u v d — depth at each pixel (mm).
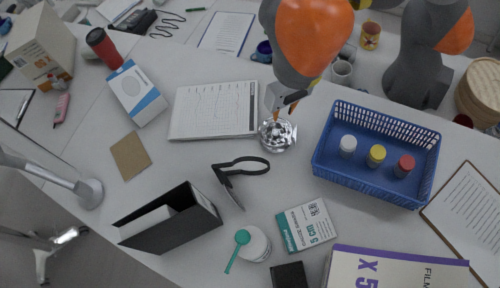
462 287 437
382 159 743
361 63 1251
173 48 1127
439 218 698
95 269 1853
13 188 2280
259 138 896
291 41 465
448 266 459
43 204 2151
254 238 627
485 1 1804
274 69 580
